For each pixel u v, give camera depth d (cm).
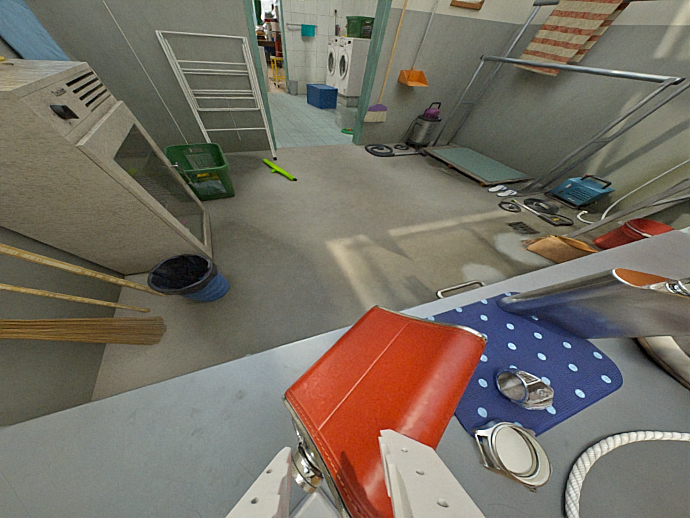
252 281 108.9
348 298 105.3
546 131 193.3
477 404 15.0
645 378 17.2
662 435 14.2
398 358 12.5
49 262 59.3
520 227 164.6
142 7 122.5
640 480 13.0
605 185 163.6
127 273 103.0
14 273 63.6
